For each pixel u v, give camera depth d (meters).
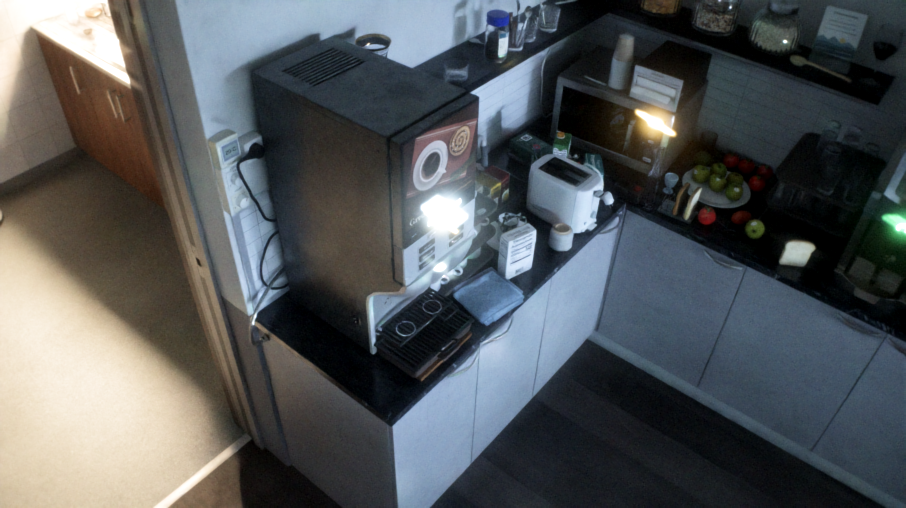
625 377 3.180
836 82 2.331
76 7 3.907
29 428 2.863
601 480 2.787
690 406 3.067
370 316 1.972
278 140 1.799
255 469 2.775
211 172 1.841
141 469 2.750
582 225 2.507
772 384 2.690
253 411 2.679
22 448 2.789
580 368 3.213
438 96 1.643
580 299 2.818
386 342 2.090
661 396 3.104
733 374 2.794
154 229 3.852
